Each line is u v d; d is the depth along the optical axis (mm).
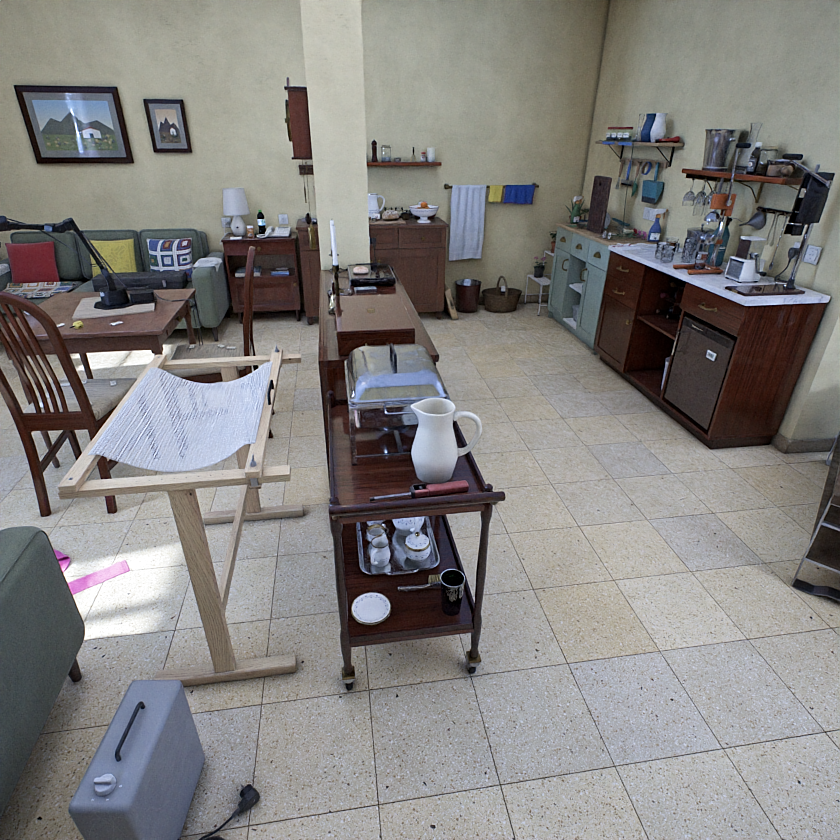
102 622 1922
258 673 1718
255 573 2138
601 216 4128
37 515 2454
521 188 4928
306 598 2025
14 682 1307
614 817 1382
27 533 1451
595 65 4621
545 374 3912
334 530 1356
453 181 4896
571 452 2959
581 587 2081
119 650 1819
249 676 1718
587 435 3126
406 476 1512
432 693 1685
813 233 2699
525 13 4368
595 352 4253
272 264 4980
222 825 1346
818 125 2632
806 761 1507
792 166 2686
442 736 1565
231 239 4525
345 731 1577
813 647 1842
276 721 1602
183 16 4055
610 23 4423
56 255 4436
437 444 1417
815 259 2688
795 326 2675
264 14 4121
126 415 1638
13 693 1300
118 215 4623
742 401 2850
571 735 1569
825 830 1358
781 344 2714
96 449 1437
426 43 4365
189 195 4631
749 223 3014
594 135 4808
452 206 4903
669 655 1811
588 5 4406
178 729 1314
